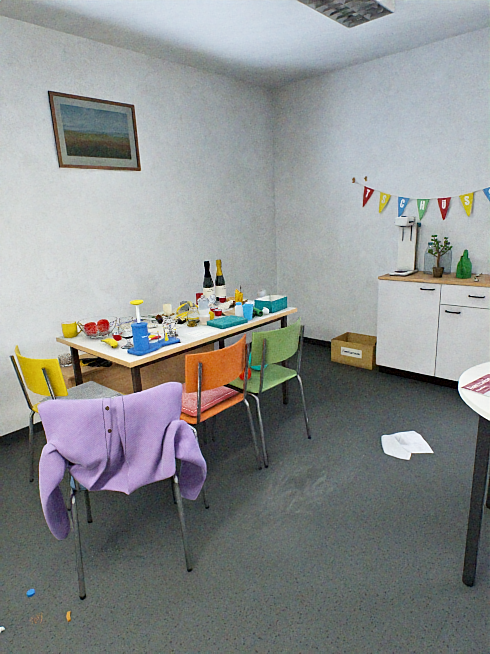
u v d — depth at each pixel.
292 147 4.308
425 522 1.992
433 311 3.310
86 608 1.636
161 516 2.117
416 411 3.058
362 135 3.808
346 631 1.499
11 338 2.820
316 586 1.683
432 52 3.301
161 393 1.587
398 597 1.619
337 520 2.032
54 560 1.875
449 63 3.243
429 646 1.434
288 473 2.412
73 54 2.855
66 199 2.957
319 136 4.086
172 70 3.435
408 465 2.432
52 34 2.743
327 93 3.937
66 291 3.049
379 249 3.940
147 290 3.556
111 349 2.331
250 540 1.935
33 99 2.715
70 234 3.012
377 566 1.762
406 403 3.188
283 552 1.858
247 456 2.600
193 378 2.047
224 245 4.138
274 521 2.046
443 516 2.024
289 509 2.122
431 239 3.327
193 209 3.794
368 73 3.654
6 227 2.704
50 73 2.767
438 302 3.270
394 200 3.749
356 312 4.244
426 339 3.396
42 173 2.817
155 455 1.576
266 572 1.759
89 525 2.079
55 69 2.786
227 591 1.680
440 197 3.479
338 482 2.312
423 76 3.380
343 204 4.078
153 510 2.163
